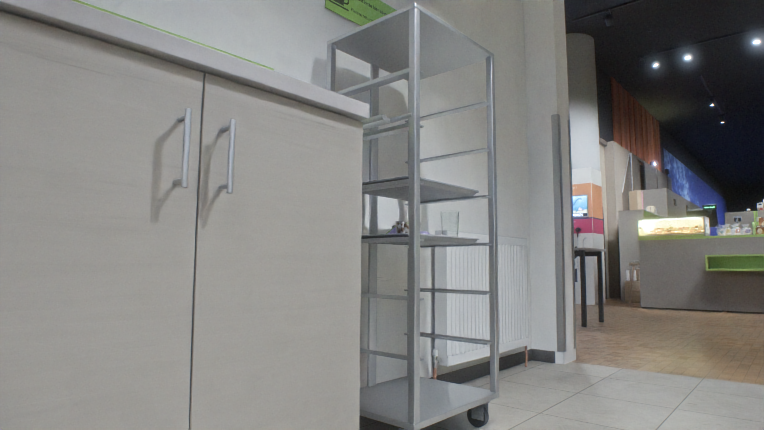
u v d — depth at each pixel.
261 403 1.025
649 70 9.884
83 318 0.783
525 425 1.730
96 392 0.790
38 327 0.734
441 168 2.347
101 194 0.816
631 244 7.919
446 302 2.147
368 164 1.965
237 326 0.995
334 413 1.175
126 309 0.835
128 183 0.850
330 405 1.167
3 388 0.695
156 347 0.869
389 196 1.807
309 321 1.135
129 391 0.829
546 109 3.013
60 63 0.778
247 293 1.017
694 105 11.973
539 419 1.798
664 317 5.374
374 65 1.916
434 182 1.585
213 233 0.968
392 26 1.610
